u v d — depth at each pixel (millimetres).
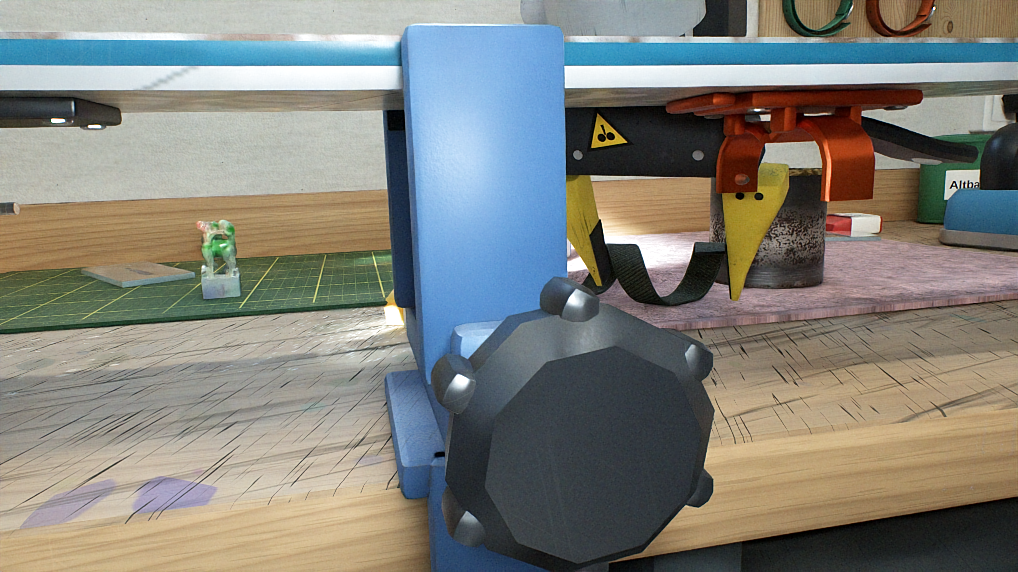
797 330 382
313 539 210
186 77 187
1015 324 379
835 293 454
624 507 121
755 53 218
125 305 499
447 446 124
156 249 737
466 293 191
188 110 257
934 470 258
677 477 122
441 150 183
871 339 359
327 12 756
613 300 454
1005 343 344
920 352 333
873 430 249
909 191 928
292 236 765
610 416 117
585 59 207
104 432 265
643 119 349
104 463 237
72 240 718
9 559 192
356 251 766
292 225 763
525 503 116
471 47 180
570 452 117
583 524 120
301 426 265
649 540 126
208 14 731
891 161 943
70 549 195
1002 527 436
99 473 229
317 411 280
